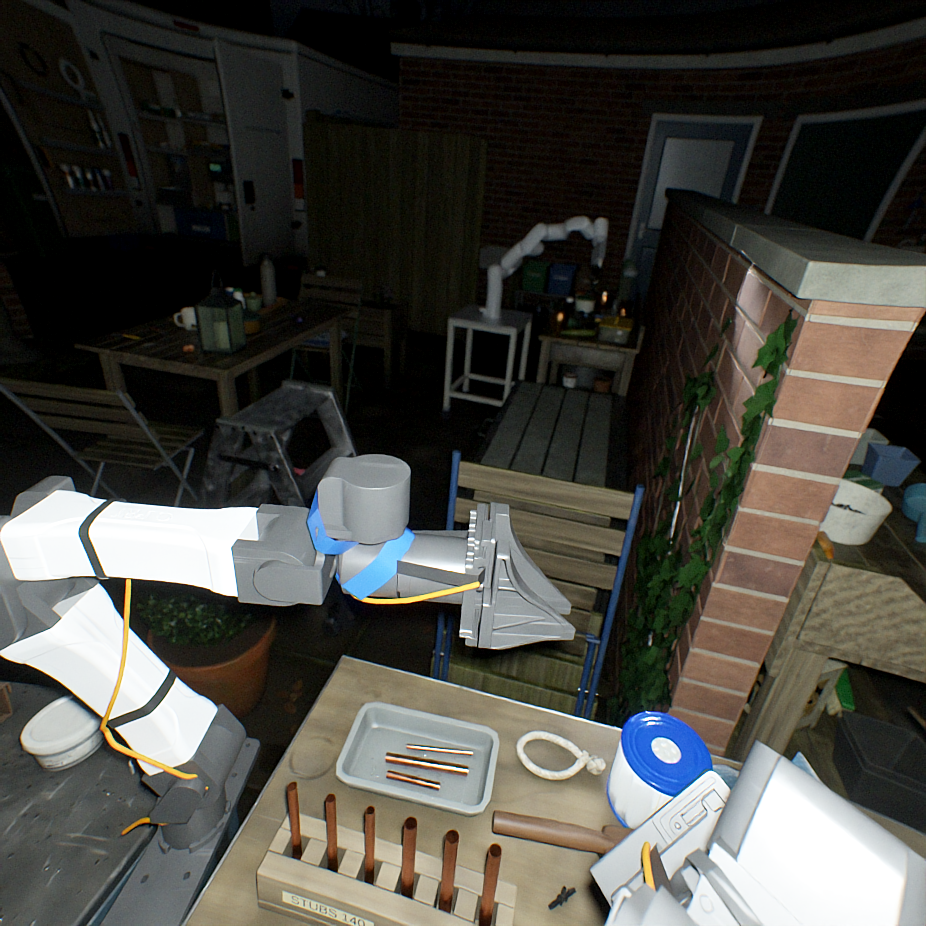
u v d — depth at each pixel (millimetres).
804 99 5528
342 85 5977
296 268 5932
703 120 5731
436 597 482
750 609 972
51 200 5268
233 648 1640
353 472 454
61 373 4046
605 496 1226
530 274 6386
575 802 744
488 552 466
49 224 6945
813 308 753
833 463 833
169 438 2357
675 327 2093
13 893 701
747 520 904
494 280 3542
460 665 1513
